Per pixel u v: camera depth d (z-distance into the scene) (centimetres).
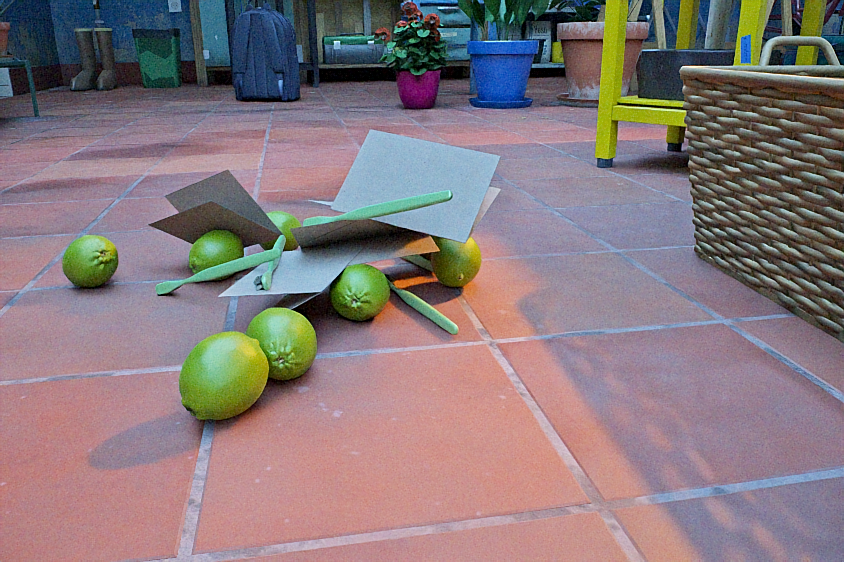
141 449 48.3
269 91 317.9
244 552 38.7
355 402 54.5
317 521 41.0
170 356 62.7
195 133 215.2
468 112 267.4
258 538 39.6
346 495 43.3
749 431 49.9
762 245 74.2
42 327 69.3
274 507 42.3
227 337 50.9
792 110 64.6
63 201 125.0
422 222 66.9
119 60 476.8
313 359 57.0
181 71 448.2
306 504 42.5
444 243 76.7
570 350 63.2
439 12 446.6
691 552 38.1
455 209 66.9
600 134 149.7
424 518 41.2
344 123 236.0
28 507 42.2
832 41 154.9
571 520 40.8
